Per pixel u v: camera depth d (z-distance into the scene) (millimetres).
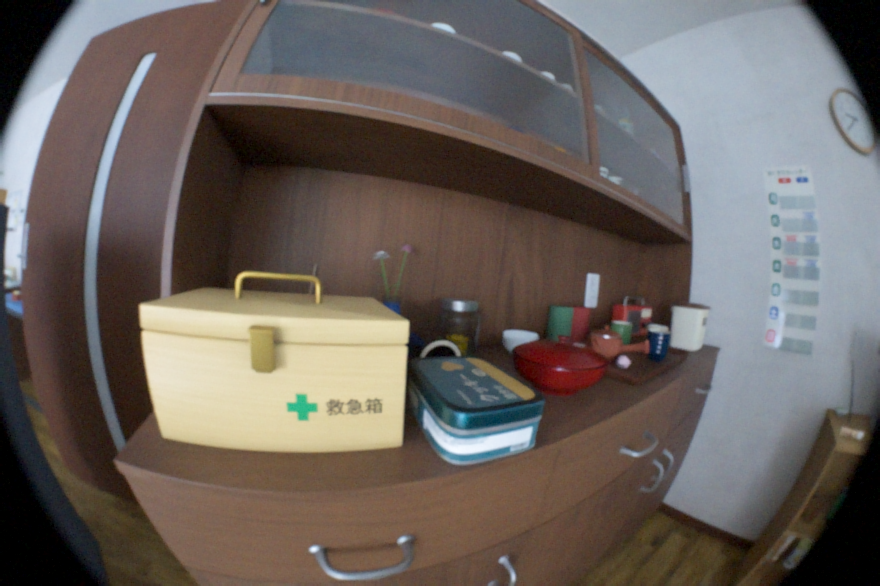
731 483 485
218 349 197
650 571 423
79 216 349
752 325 606
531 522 302
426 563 234
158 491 116
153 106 442
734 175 664
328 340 239
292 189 546
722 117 652
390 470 228
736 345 663
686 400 545
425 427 302
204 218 348
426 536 231
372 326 255
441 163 518
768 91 379
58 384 264
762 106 441
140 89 397
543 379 406
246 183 502
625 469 412
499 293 774
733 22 359
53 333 277
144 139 451
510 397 285
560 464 306
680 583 283
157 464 126
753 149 550
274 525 165
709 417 704
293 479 187
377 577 161
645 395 400
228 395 200
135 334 486
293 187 547
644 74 979
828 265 277
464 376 346
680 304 744
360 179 606
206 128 279
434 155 480
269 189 525
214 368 195
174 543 108
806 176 331
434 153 471
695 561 347
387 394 264
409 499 220
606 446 355
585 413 357
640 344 552
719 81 601
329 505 188
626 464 409
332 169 571
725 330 720
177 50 430
